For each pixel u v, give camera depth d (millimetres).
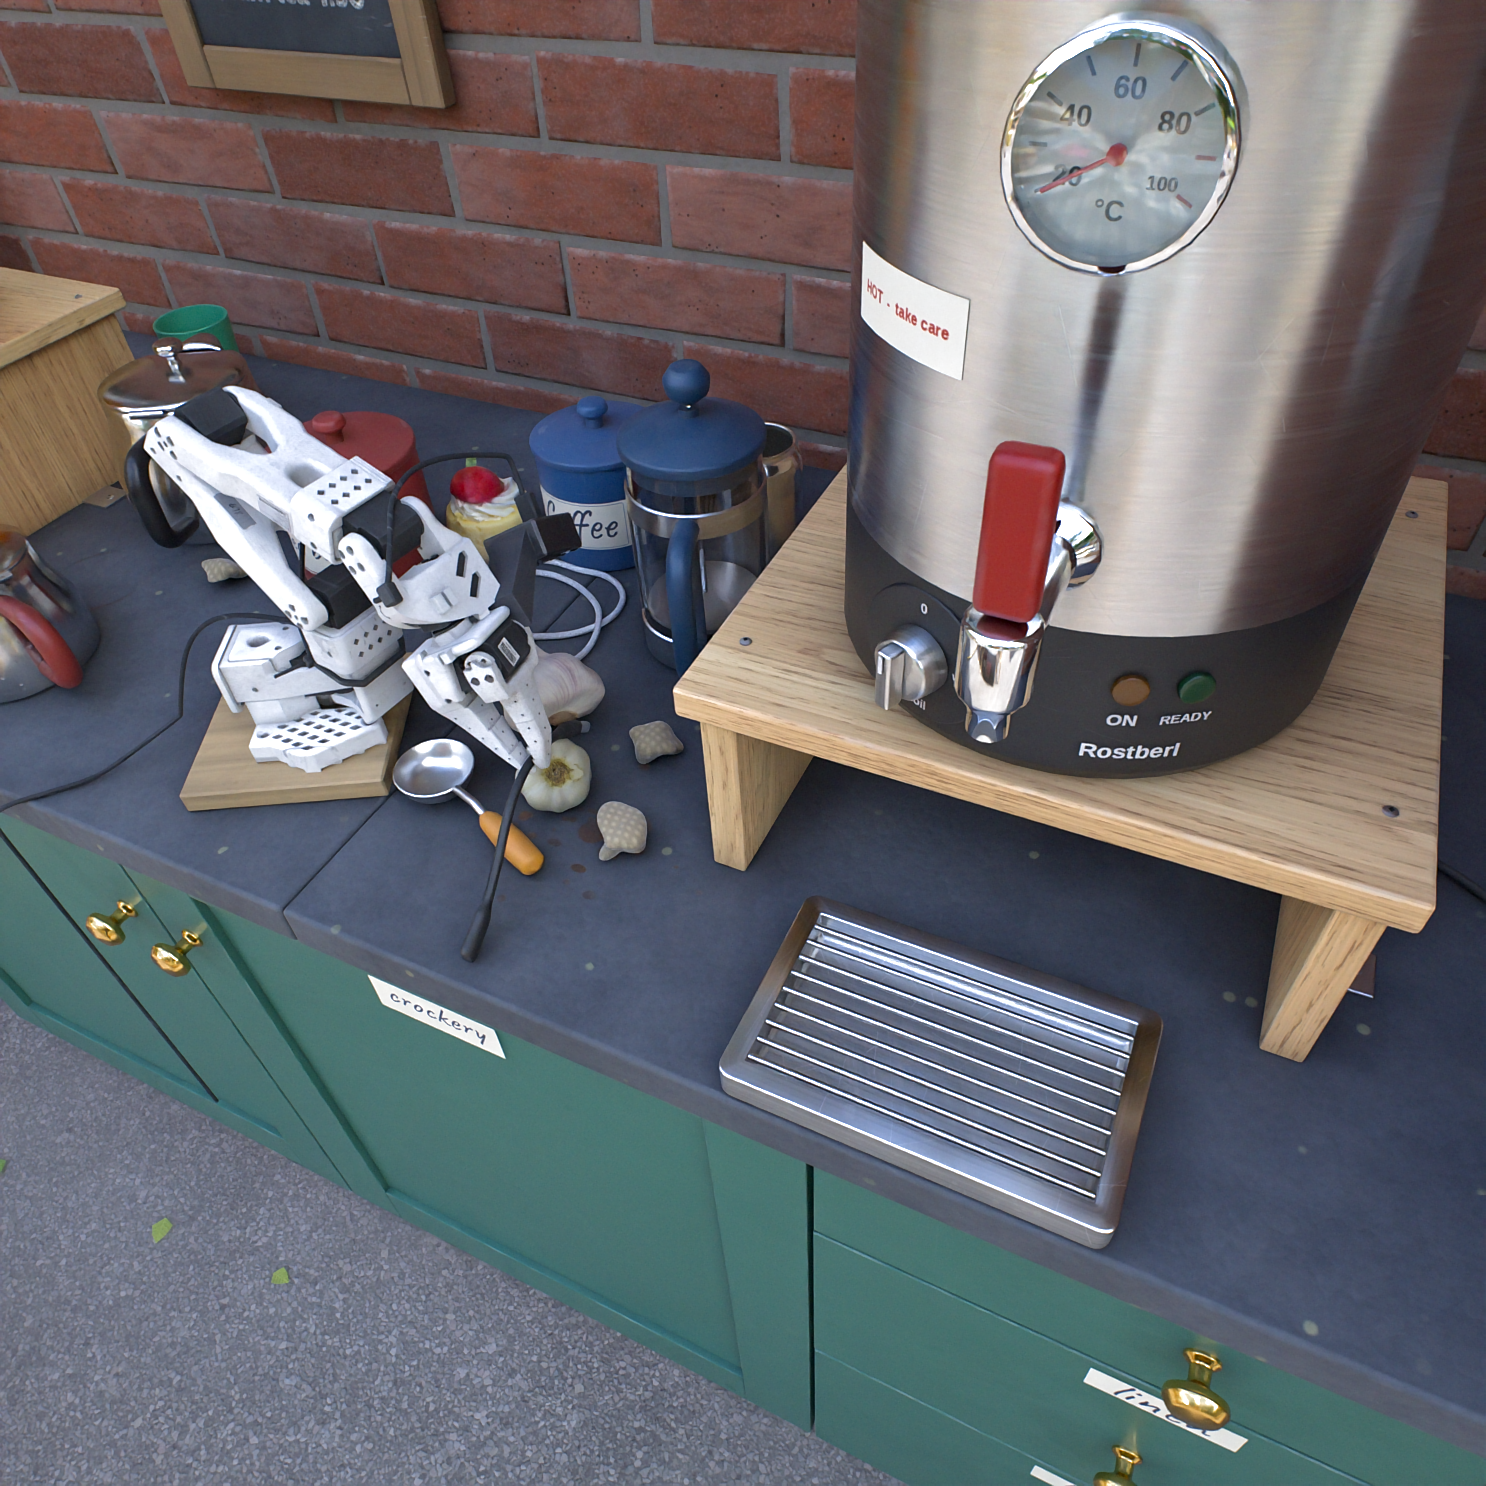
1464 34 294
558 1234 1013
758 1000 572
